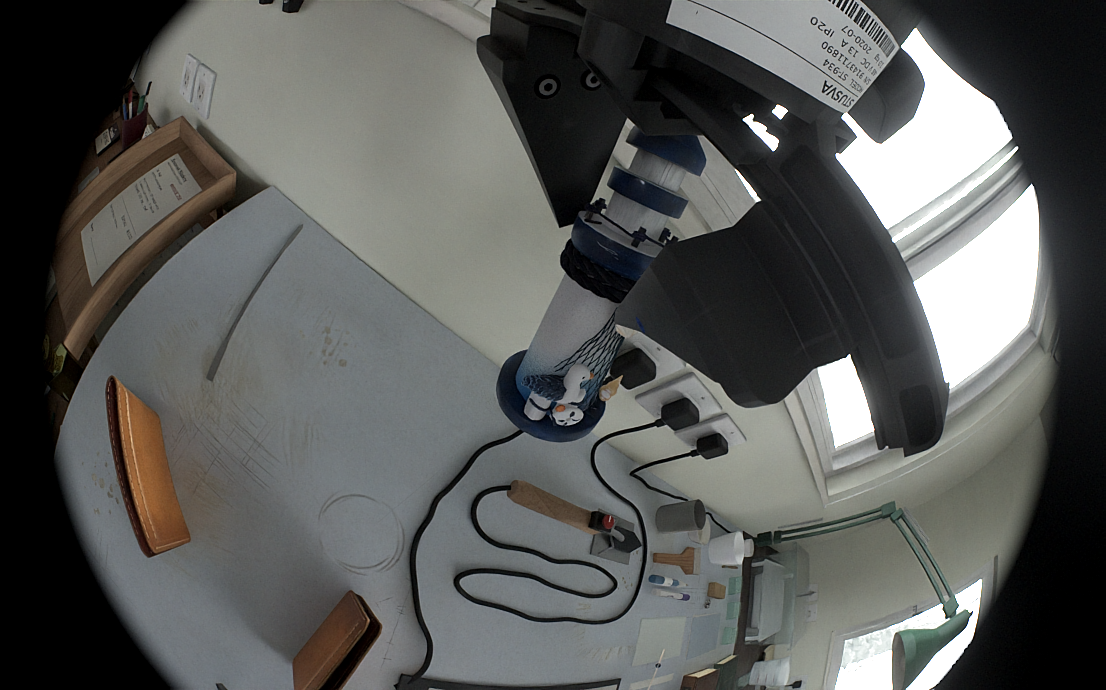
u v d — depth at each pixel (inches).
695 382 12.95
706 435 15.68
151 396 4.06
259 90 5.89
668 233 4.96
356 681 4.81
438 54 5.88
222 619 2.91
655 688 11.67
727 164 8.44
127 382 3.19
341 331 10.68
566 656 10.23
